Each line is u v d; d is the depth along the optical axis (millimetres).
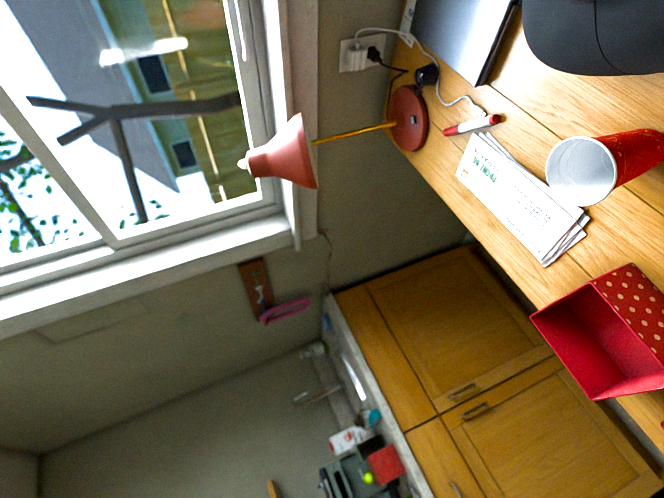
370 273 1692
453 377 1420
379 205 1277
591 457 1261
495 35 525
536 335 1529
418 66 748
